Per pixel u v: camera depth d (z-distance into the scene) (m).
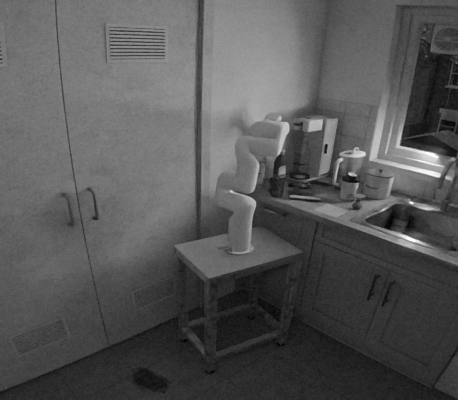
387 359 1.856
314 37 2.040
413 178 2.005
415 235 1.918
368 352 1.934
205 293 1.558
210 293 1.535
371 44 1.922
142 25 1.379
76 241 1.577
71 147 1.404
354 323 1.868
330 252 1.828
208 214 2.025
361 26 1.922
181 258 1.698
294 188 2.099
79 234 1.574
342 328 1.926
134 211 1.719
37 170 1.350
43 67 1.217
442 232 1.823
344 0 1.929
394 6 1.760
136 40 1.388
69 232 1.538
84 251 1.622
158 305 2.072
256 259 1.639
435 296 1.498
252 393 1.697
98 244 1.657
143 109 1.542
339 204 1.897
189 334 1.918
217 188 1.612
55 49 1.217
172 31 1.477
